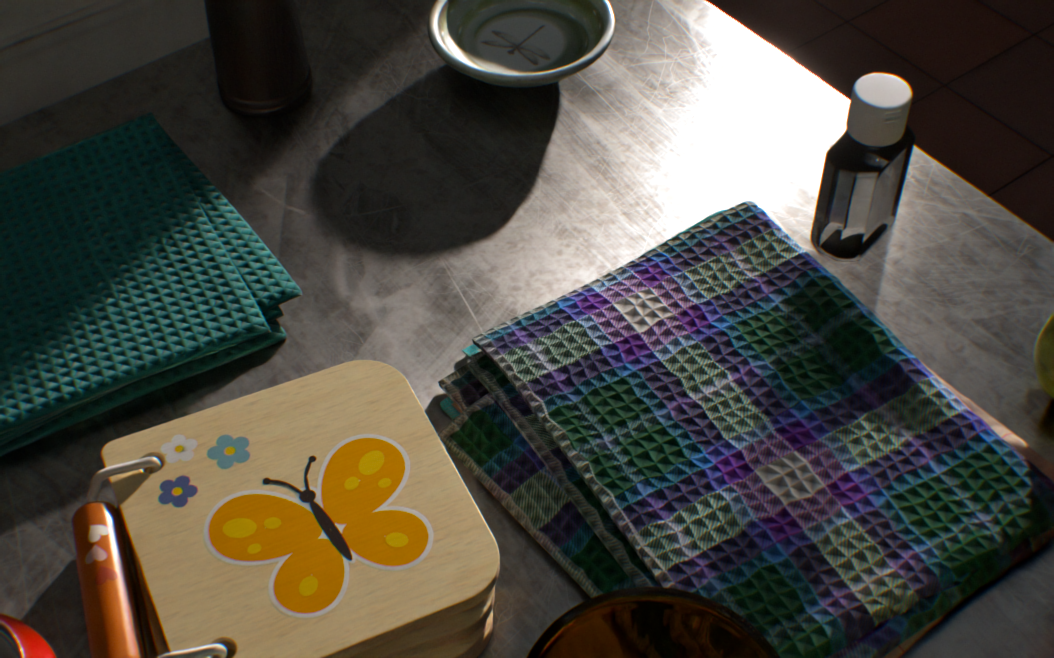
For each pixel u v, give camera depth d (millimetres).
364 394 558
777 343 585
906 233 650
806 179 675
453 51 726
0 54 831
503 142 698
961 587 513
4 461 575
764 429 556
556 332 593
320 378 564
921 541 520
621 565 524
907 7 2228
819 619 500
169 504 522
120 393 594
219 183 683
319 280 639
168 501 523
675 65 736
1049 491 533
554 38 740
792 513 529
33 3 810
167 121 715
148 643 498
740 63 735
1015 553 525
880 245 645
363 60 745
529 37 740
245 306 612
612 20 724
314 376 564
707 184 675
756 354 582
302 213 668
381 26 764
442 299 629
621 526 529
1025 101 2069
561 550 533
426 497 525
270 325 617
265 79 698
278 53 692
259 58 689
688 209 664
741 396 567
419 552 509
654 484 540
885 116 583
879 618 499
